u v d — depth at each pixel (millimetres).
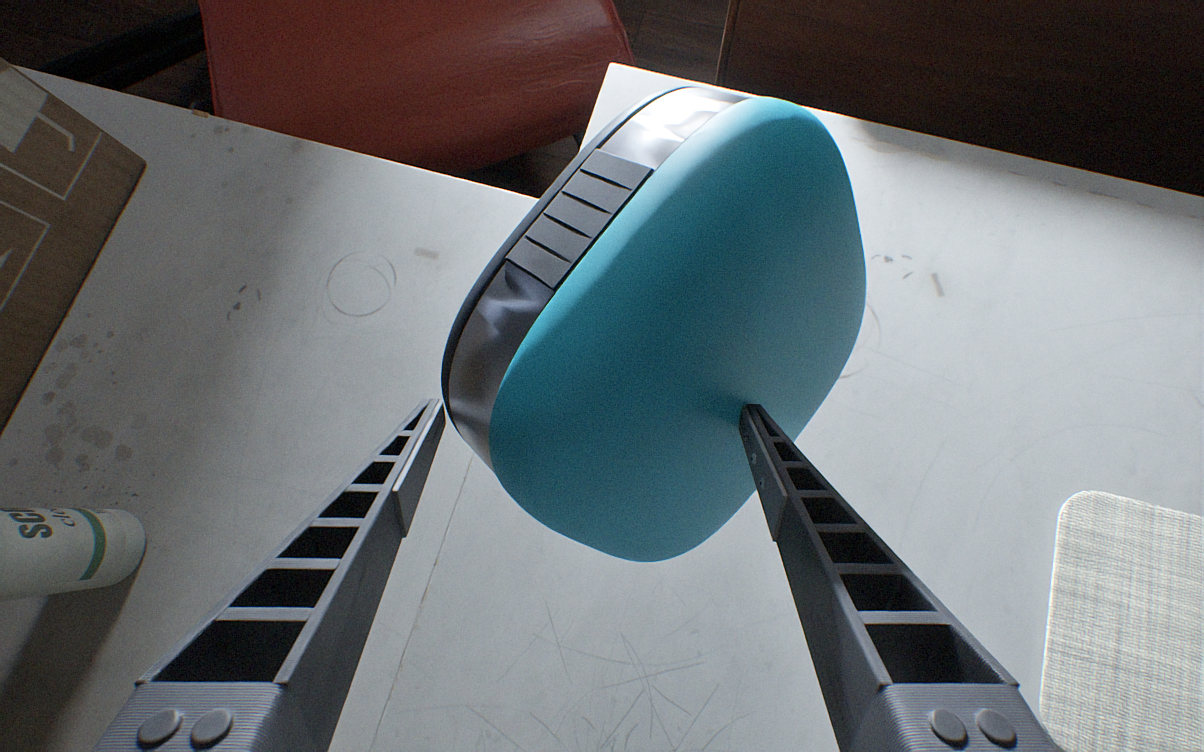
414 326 348
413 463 128
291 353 347
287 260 361
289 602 101
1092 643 275
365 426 336
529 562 296
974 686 81
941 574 287
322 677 88
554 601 292
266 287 357
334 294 354
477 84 675
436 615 293
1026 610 282
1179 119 388
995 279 319
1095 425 300
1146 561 282
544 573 295
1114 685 271
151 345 352
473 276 353
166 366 349
